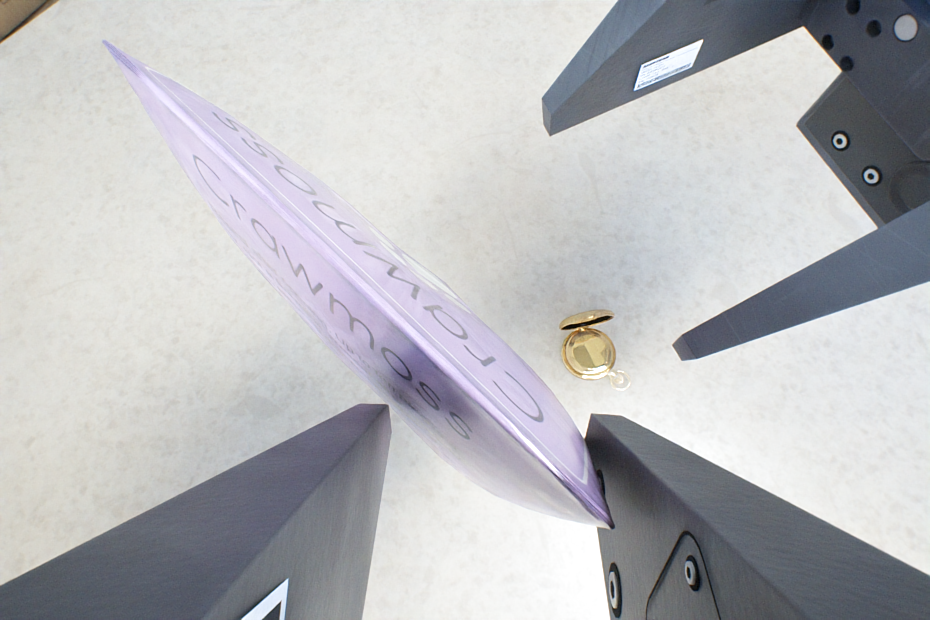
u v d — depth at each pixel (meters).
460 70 0.463
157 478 0.366
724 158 0.424
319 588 0.074
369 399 0.376
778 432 0.357
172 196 0.436
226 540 0.055
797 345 0.374
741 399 0.364
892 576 0.053
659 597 0.078
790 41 0.456
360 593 0.102
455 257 0.407
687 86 0.447
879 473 0.347
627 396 0.368
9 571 0.352
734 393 0.366
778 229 0.403
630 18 0.143
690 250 0.400
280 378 0.384
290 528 0.061
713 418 0.361
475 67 0.463
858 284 0.112
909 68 0.140
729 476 0.082
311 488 0.070
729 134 0.430
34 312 0.409
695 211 0.410
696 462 0.089
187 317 0.402
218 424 0.375
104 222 0.431
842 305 0.114
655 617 0.079
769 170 0.418
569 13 0.477
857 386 0.364
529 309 0.392
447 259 0.407
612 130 0.437
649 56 0.153
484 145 0.438
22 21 0.945
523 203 0.419
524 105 0.449
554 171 0.427
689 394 0.367
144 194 0.438
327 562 0.077
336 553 0.082
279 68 0.472
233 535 0.056
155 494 0.362
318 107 0.457
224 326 0.398
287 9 0.493
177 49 0.484
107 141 0.456
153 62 0.480
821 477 0.347
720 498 0.072
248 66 0.475
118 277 0.415
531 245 0.408
